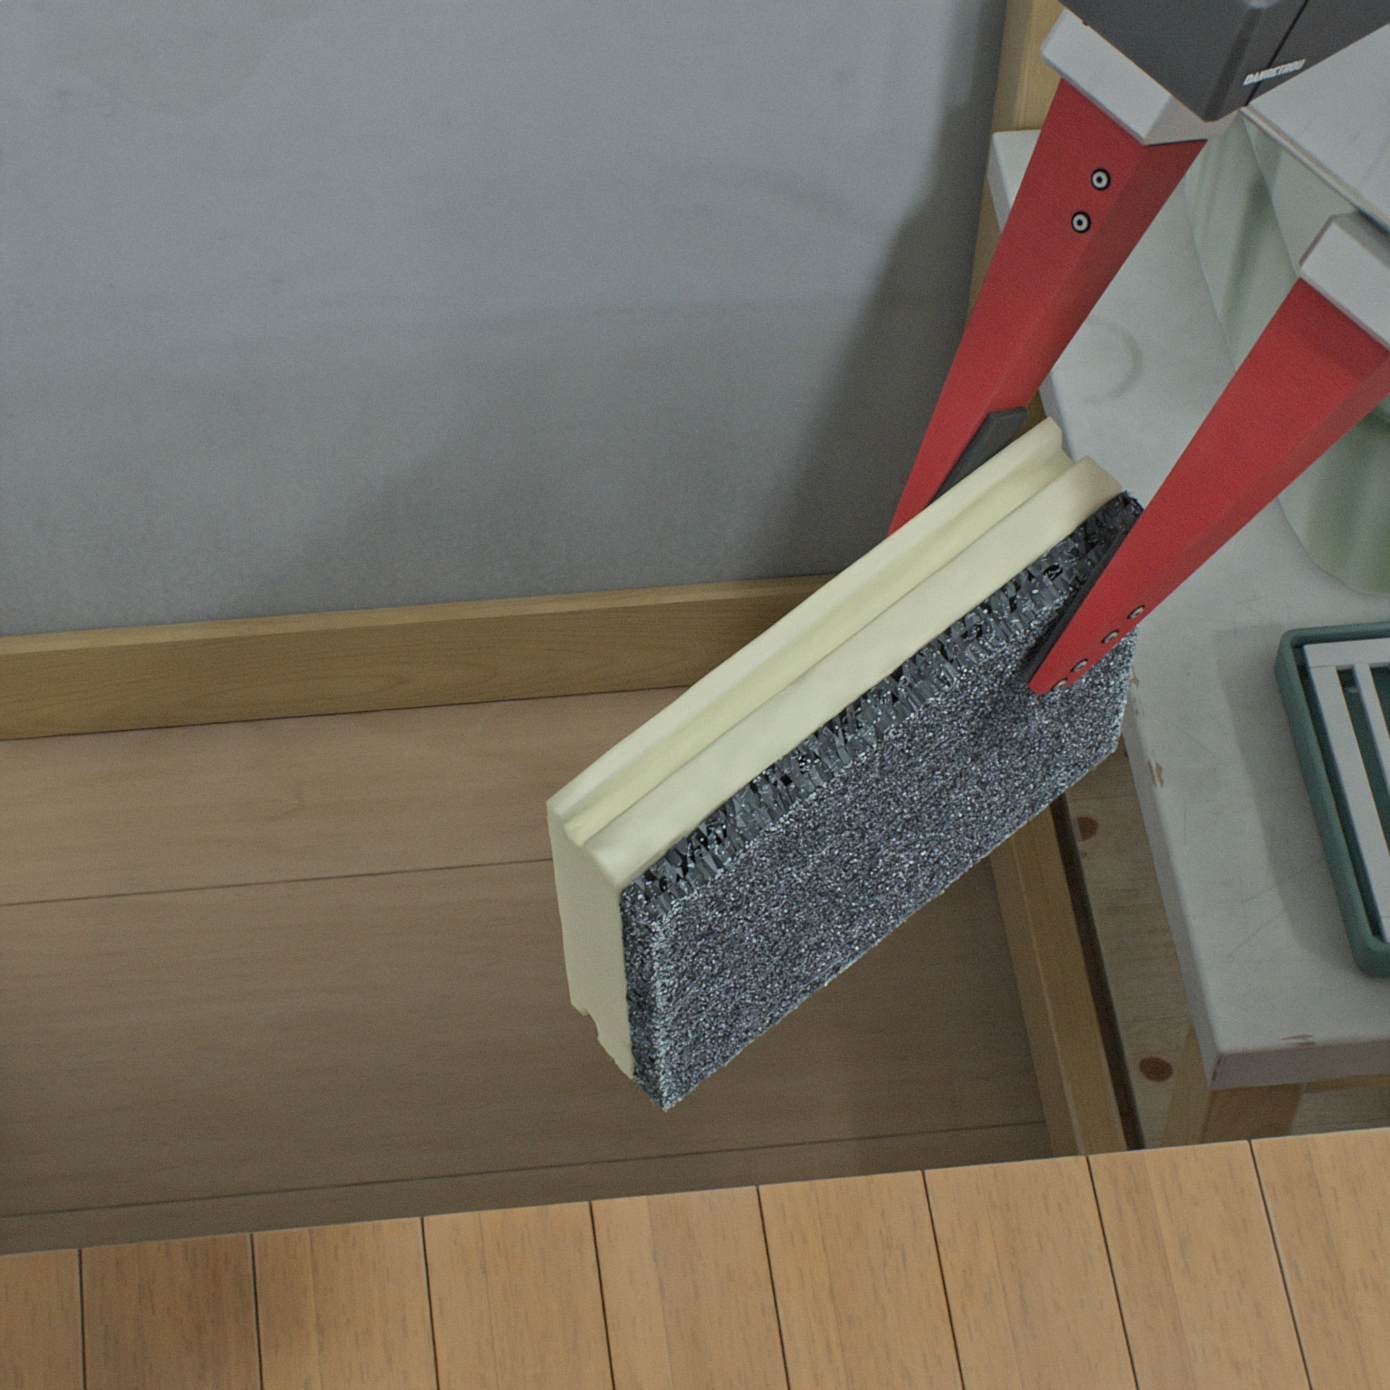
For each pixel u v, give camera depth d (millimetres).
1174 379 1717
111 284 1895
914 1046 2046
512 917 2087
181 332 1927
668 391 2007
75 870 2096
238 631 2099
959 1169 1027
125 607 2088
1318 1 518
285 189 1860
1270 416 612
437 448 2019
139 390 1956
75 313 1908
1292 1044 1508
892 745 640
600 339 1969
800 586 2131
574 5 1791
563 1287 1001
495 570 2102
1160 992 1946
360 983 2058
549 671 2158
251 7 1767
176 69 1791
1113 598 635
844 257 1945
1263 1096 1573
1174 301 1746
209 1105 2009
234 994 2051
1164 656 1622
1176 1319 1001
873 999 2063
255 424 1987
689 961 647
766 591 2129
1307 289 604
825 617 642
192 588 2082
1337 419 613
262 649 2111
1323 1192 1026
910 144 1888
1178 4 515
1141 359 1724
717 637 2153
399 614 2109
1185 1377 991
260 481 2022
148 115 1811
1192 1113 1602
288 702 2150
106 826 2114
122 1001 2046
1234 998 1519
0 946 2065
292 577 2085
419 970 2064
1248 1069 1516
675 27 1809
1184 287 1752
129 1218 1967
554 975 2065
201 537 2051
